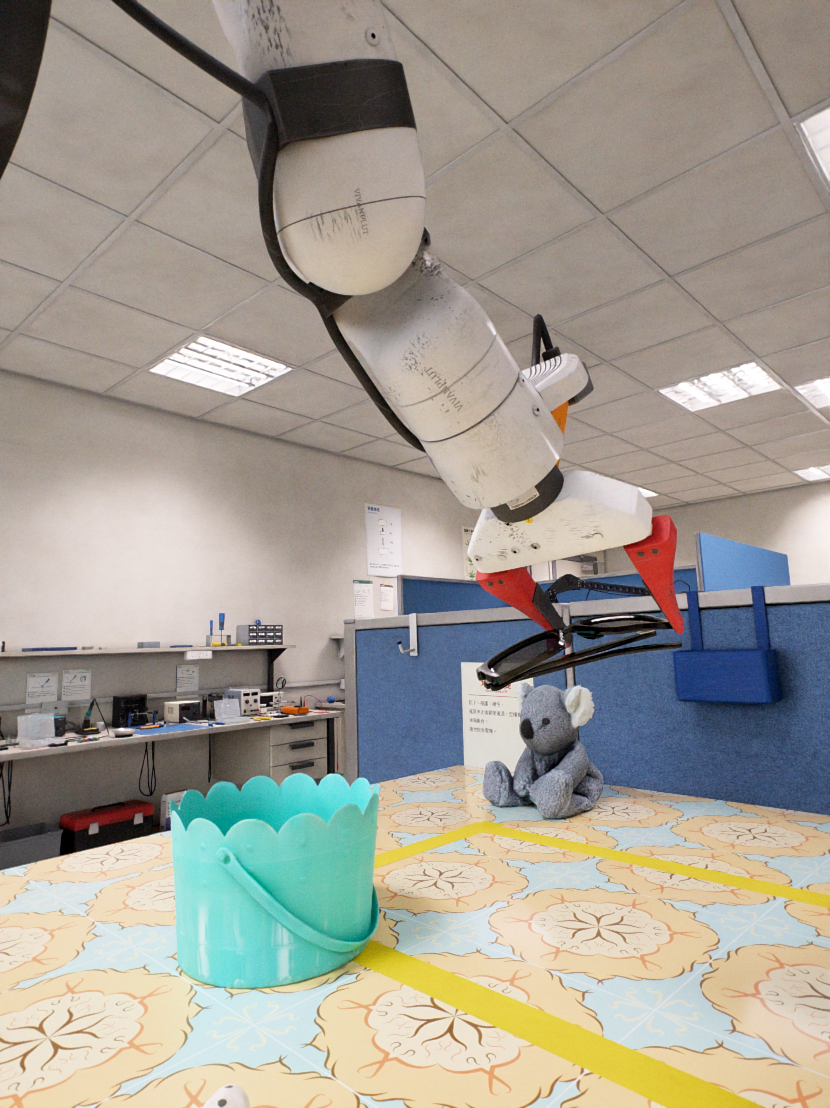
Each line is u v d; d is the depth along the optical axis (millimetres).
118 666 3878
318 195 279
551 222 2504
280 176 279
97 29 1709
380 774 1847
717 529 7505
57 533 3724
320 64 267
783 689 1192
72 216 2400
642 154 2182
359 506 5419
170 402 4141
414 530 5870
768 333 3486
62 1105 403
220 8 275
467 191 2320
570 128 2062
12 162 2143
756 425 4973
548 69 1854
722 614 1270
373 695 1890
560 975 529
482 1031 457
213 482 4468
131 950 603
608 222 2511
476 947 581
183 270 2738
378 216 285
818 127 2225
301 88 266
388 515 5647
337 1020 476
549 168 2219
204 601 4318
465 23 1713
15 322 3130
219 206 2359
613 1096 391
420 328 338
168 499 4221
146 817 3586
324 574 5068
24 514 3616
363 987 520
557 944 583
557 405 424
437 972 539
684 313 3234
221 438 4554
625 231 2578
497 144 2113
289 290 2905
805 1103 384
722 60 1854
